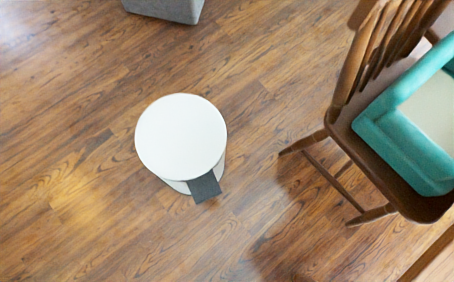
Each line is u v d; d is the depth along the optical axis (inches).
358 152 31.00
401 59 34.33
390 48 28.83
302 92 52.53
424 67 23.51
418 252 45.47
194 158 31.13
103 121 49.95
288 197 47.25
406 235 46.12
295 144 41.86
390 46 28.65
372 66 28.72
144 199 46.52
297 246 45.21
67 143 48.70
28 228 44.83
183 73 52.92
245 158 48.84
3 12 55.25
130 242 44.69
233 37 55.31
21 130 49.11
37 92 51.10
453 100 28.68
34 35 54.24
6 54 52.95
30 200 45.98
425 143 24.65
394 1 58.73
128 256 44.13
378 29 21.90
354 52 20.65
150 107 32.76
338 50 55.16
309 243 45.39
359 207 40.22
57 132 49.18
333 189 47.82
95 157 48.18
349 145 31.19
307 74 53.56
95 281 43.03
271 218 46.26
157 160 30.95
